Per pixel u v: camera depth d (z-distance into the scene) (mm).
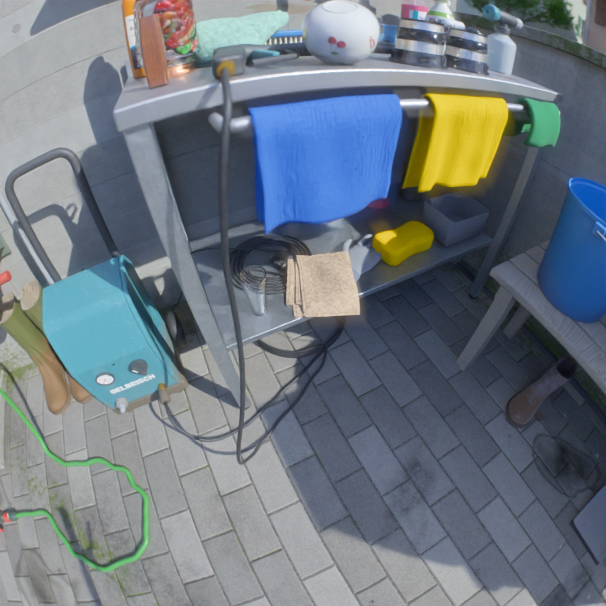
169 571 599
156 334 829
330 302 807
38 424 835
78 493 705
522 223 1038
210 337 637
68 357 639
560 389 942
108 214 846
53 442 802
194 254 964
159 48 307
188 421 902
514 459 798
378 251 928
